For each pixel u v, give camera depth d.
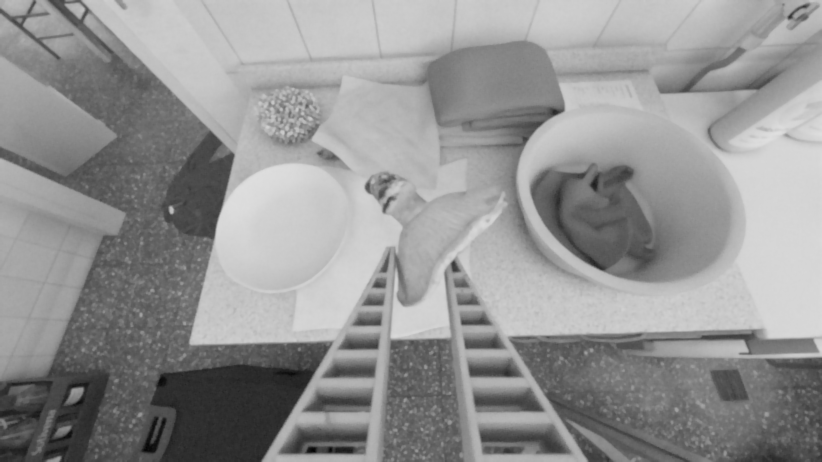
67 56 2.034
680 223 0.443
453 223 0.103
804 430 1.092
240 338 0.448
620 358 1.205
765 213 0.524
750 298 0.443
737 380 1.160
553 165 0.523
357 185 0.541
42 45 1.933
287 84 0.632
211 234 1.478
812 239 0.504
